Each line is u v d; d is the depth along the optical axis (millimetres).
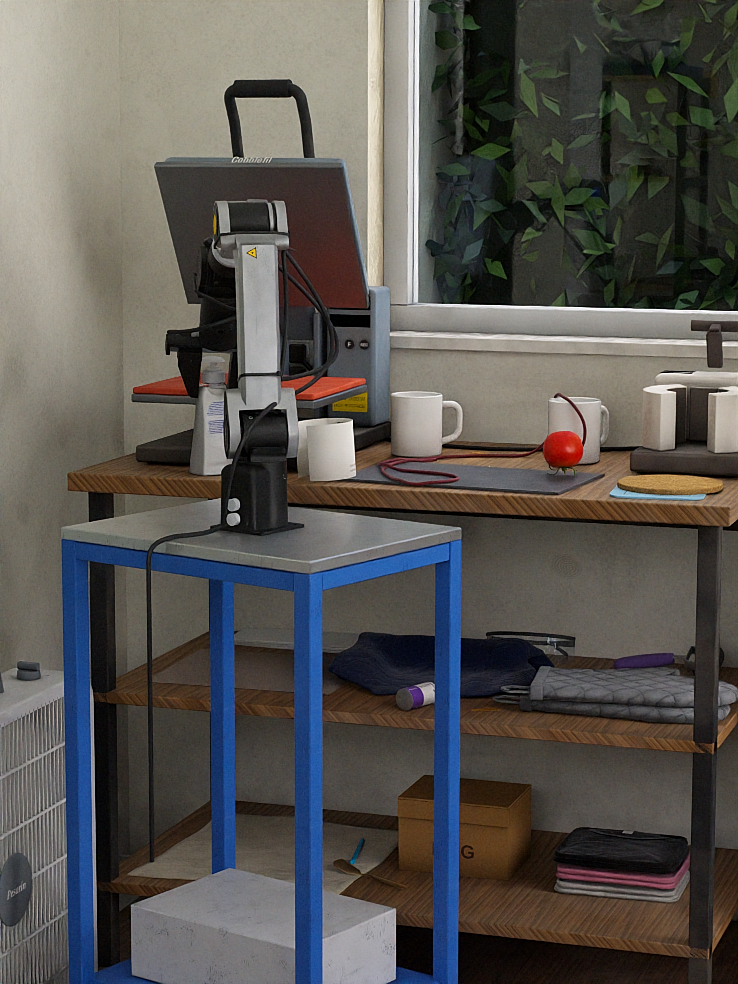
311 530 3095
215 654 3377
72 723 3147
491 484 3407
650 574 3880
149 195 4072
